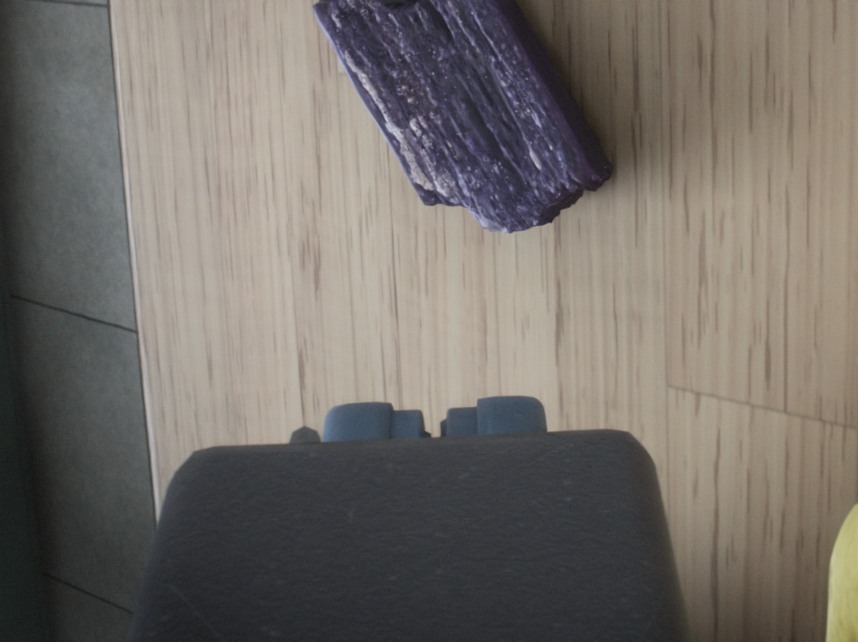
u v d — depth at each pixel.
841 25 0.276
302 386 0.368
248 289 0.372
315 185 0.354
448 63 0.302
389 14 0.308
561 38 0.309
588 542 0.087
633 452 0.096
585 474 0.093
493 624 0.081
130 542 1.903
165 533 0.089
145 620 0.082
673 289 0.305
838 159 0.281
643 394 0.314
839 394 0.289
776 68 0.284
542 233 0.320
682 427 0.310
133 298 1.813
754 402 0.299
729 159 0.293
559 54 0.310
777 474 0.299
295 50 0.350
